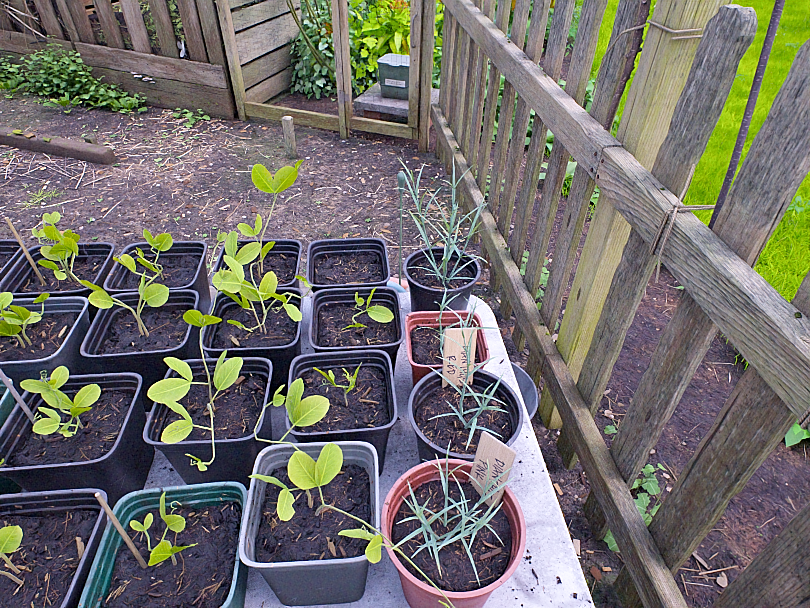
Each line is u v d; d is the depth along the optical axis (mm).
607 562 1142
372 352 453
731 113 3174
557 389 1205
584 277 1117
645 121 871
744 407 692
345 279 557
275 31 3108
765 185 636
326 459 338
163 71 2964
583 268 1119
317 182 2466
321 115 2819
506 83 1542
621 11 921
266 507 357
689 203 2266
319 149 2748
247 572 387
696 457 795
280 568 319
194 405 429
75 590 309
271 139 2830
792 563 640
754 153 650
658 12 820
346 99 2702
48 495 345
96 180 2415
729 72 690
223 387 401
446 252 558
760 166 642
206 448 389
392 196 2376
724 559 1147
